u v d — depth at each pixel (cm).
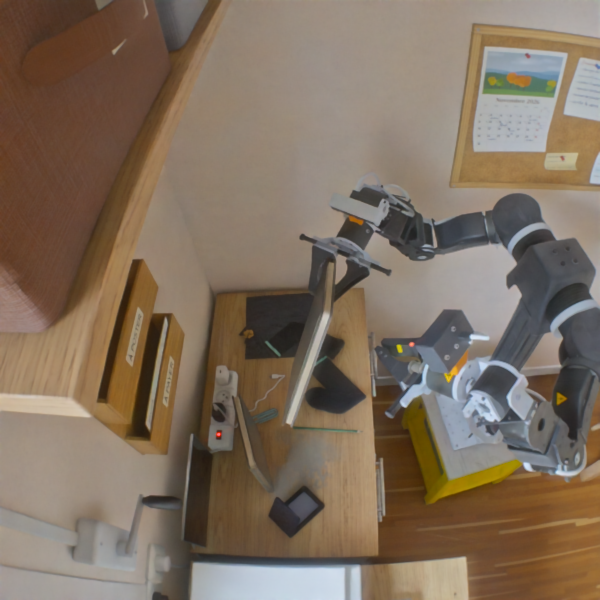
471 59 77.3
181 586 94.3
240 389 123.3
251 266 133.3
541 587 140.6
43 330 20.2
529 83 80.4
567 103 82.7
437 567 90.9
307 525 101.3
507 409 52.1
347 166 103.0
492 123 89.8
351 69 82.3
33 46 16.0
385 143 97.2
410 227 91.2
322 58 80.4
